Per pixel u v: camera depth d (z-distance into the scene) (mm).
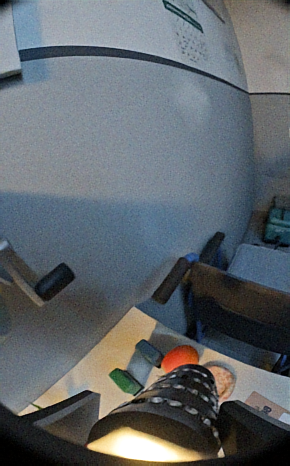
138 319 353
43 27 113
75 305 265
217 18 520
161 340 300
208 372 103
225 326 473
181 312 651
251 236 1577
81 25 150
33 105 157
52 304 230
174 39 314
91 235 272
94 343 311
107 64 213
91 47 181
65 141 206
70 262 249
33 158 179
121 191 303
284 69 805
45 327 222
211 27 471
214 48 511
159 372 244
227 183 793
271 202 1600
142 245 376
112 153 271
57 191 215
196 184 524
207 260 577
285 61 750
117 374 210
